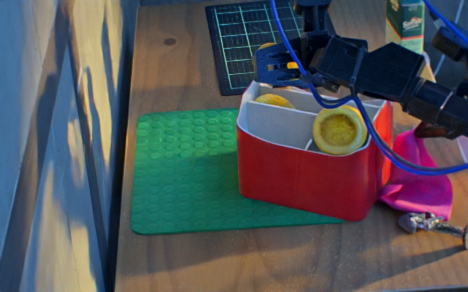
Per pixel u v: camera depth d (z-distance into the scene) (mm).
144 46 2027
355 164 1480
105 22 1791
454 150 1683
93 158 1507
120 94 1980
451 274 1435
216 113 1802
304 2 1318
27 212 989
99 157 1591
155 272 1470
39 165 1069
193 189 1621
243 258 1486
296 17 2090
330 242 1506
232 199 1595
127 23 2226
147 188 1629
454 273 1436
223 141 1729
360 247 1493
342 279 1438
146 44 2033
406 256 1471
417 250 1481
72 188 1294
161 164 1682
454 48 1395
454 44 1391
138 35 2066
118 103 1931
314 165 1508
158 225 1551
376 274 1443
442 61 2749
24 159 991
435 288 1416
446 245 1487
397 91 1220
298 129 1550
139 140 1743
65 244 1211
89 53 1545
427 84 1234
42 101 1110
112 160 1770
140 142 1738
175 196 1608
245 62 1948
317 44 1327
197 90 1878
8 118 933
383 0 2142
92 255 1439
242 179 1582
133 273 1470
